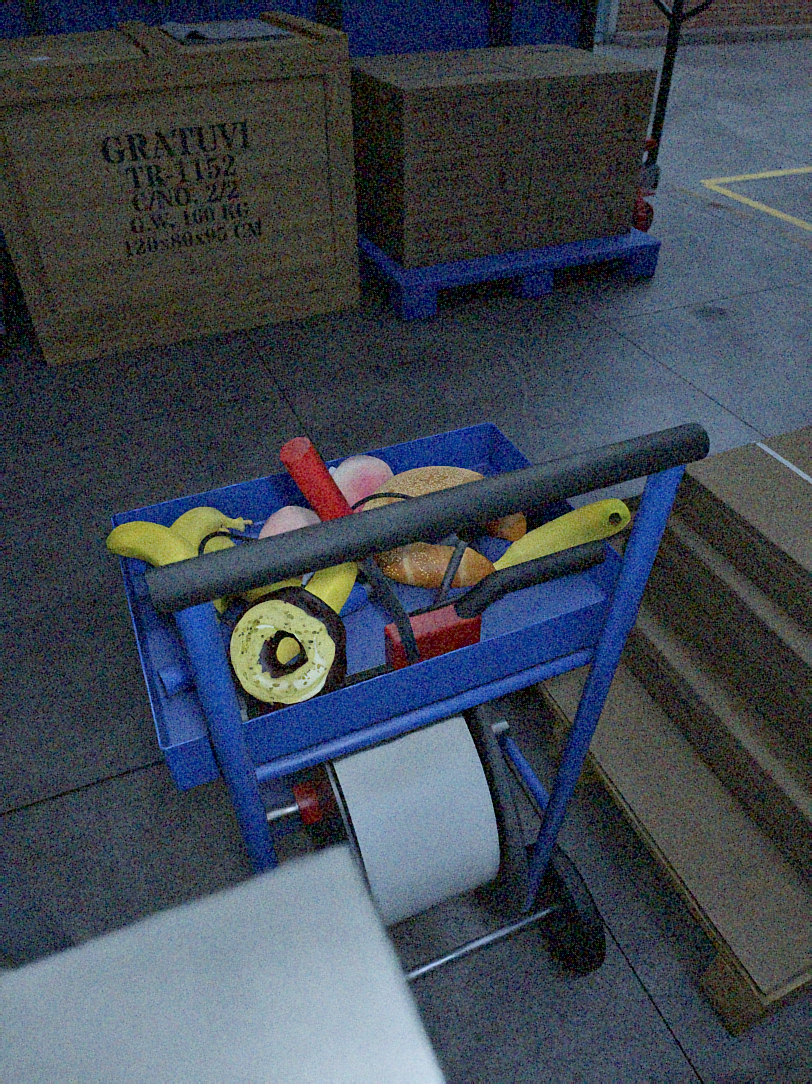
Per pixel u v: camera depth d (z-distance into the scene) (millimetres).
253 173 2591
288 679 589
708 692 1264
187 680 659
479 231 2976
